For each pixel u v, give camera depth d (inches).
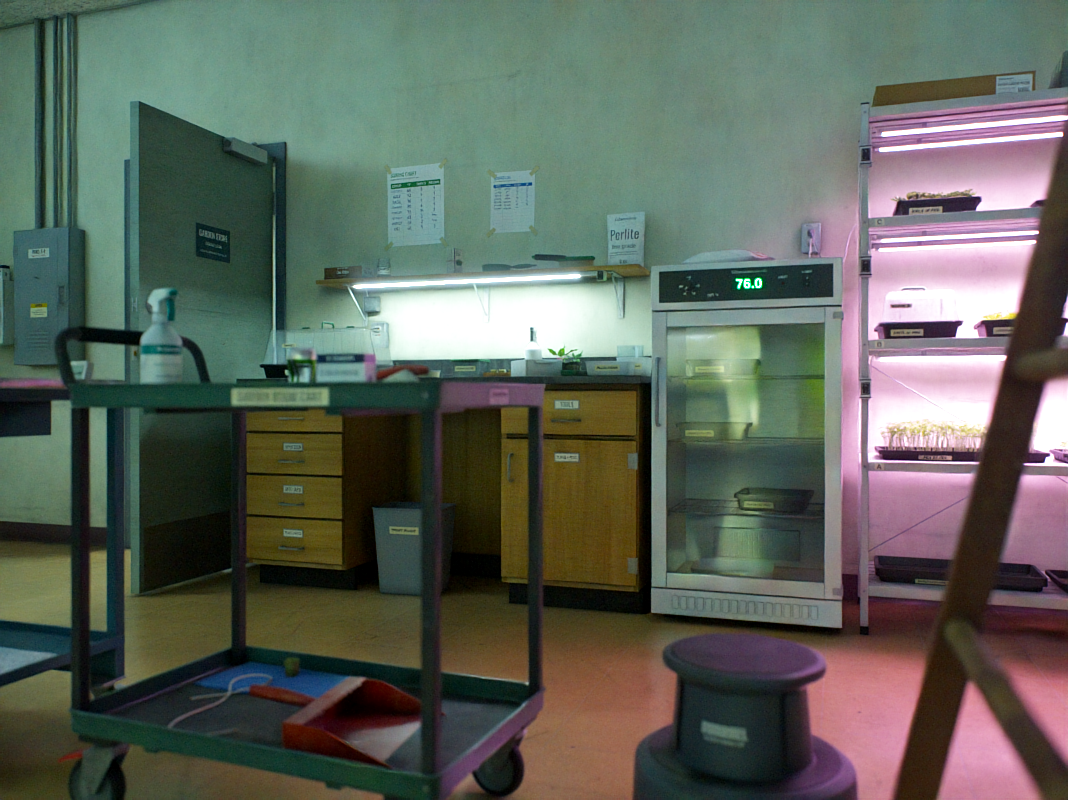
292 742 60.85
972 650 33.83
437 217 165.26
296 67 175.46
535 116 158.82
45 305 191.46
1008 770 76.45
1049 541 132.03
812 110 143.06
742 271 122.82
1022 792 72.19
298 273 175.45
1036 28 132.40
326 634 120.28
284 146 175.91
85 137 193.45
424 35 166.10
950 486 136.48
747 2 146.42
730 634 66.86
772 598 121.88
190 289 154.00
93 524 193.02
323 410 145.30
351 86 171.33
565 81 156.93
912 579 121.13
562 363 148.36
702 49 148.89
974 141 127.86
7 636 90.04
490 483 159.30
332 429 144.75
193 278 154.71
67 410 195.38
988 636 119.35
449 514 147.06
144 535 143.83
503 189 160.82
